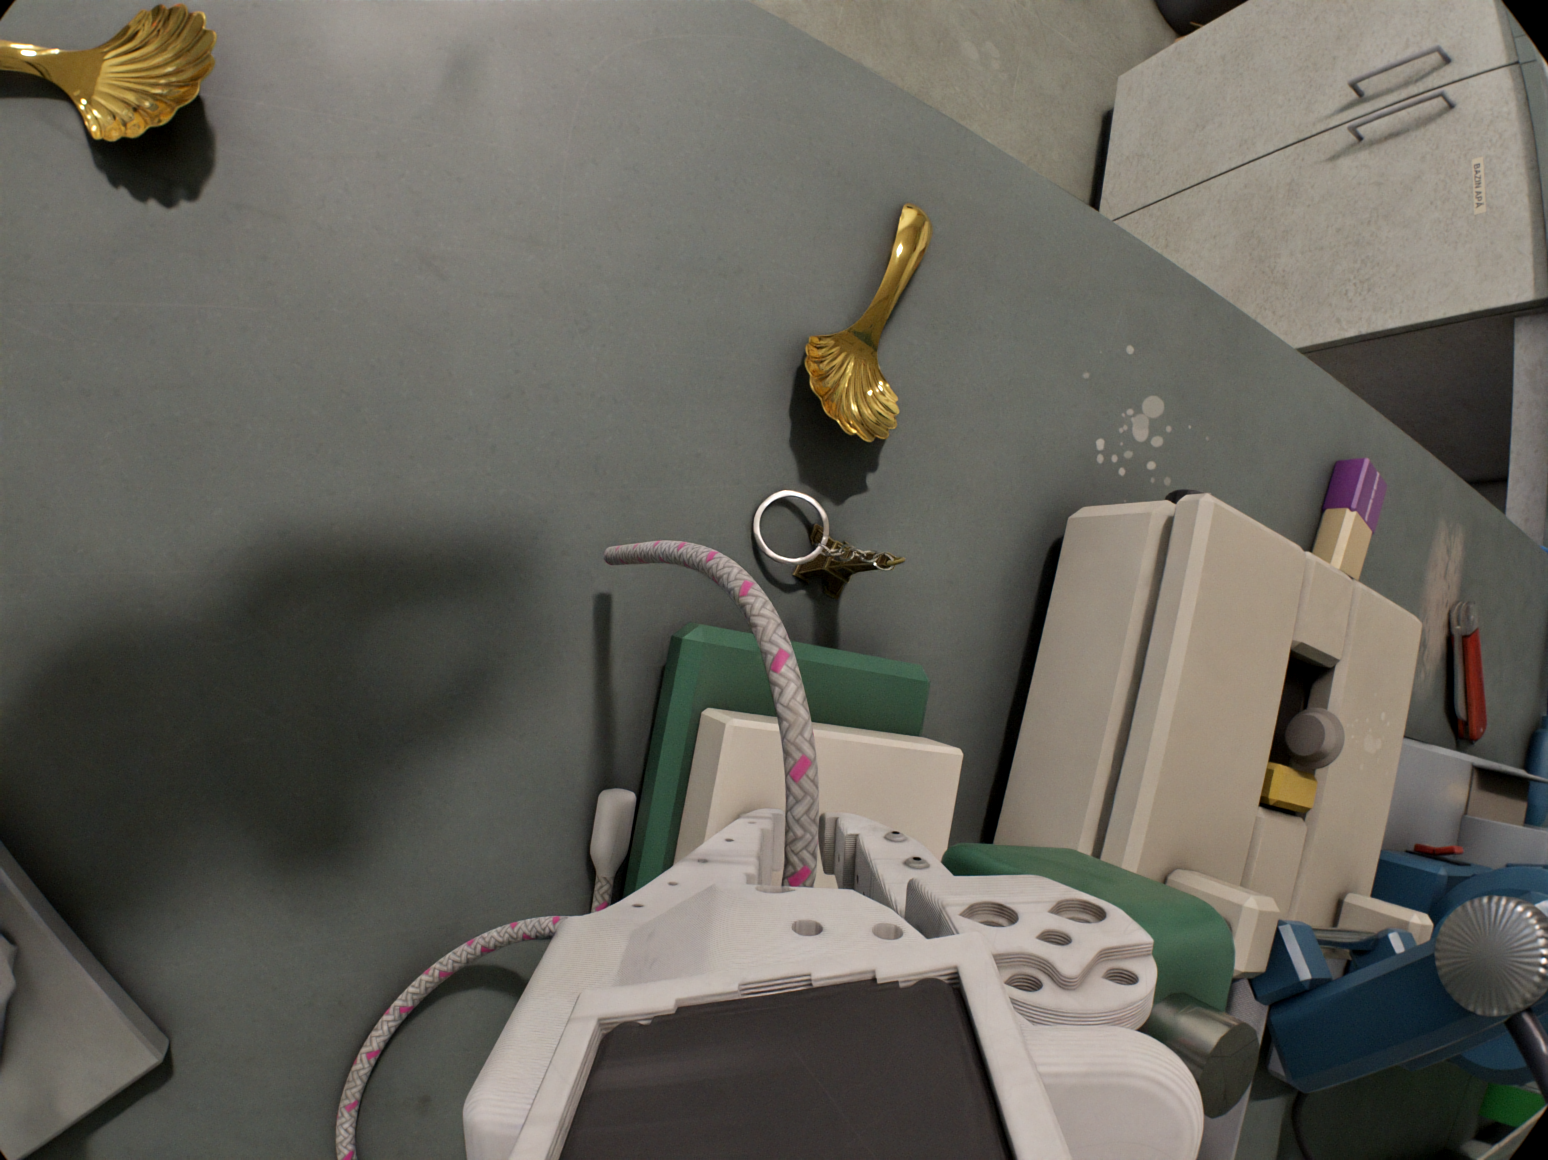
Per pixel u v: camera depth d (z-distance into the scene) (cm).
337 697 25.7
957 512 36.3
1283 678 33.0
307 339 25.1
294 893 25.2
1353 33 106.3
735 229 31.4
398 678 26.5
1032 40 155.6
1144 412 41.4
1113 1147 6.2
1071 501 39.2
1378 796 37.1
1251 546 31.8
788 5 131.8
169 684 23.6
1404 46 98.1
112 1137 22.4
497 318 27.6
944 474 35.9
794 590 32.8
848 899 8.7
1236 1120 47.3
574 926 9.4
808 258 32.8
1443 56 90.7
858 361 33.7
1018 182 37.5
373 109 25.6
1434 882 43.3
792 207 32.4
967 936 5.5
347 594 25.8
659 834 27.6
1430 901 43.2
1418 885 44.1
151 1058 22.1
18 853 21.6
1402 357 101.2
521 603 28.2
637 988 5.7
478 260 27.3
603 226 29.1
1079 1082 6.1
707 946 7.8
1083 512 36.7
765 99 31.8
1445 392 106.2
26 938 20.6
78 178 21.9
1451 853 46.0
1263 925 26.5
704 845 13.4
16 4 20.1
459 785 27.4
